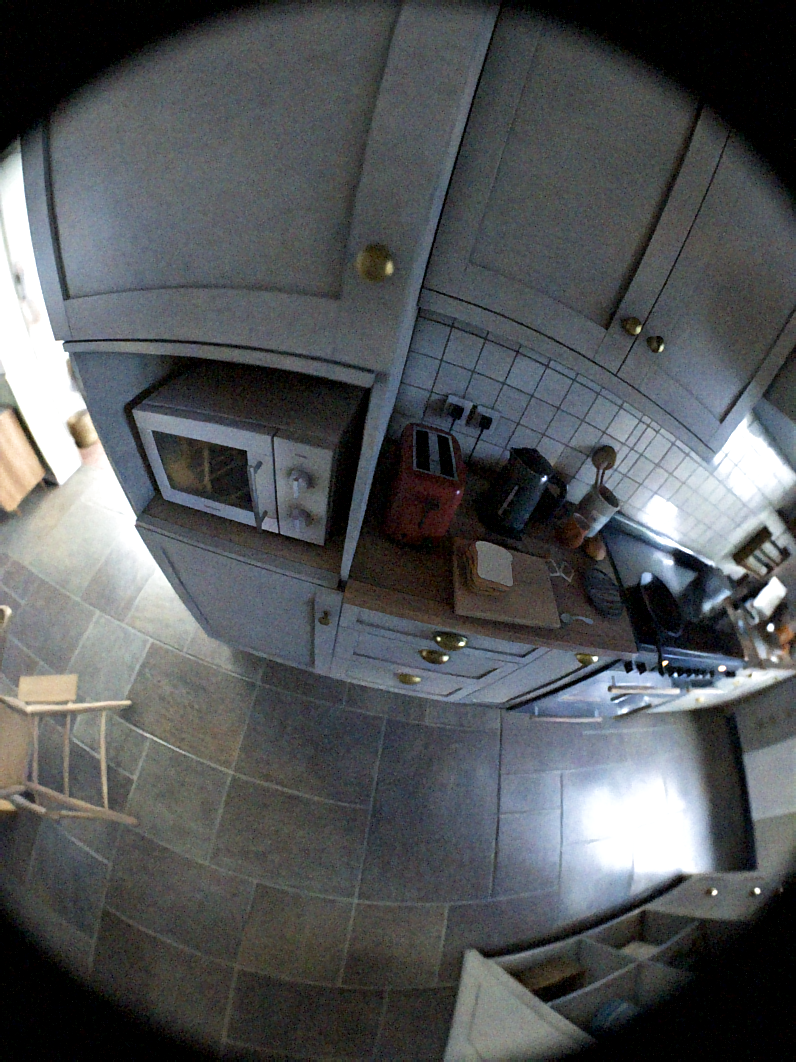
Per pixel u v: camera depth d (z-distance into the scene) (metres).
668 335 0.351
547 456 0.936
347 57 0.071
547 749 1.259
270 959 0.479
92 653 1.033
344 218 0.189
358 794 1.019
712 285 0.250
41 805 0.516
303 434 0.489
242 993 0.340
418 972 0.517
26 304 0.876
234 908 0.593
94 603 1.180
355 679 1.174
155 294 0.234
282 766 1.027
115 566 1.345
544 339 0.441
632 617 0.746
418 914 0.704
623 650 0.661
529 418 0.854
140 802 0.741
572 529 0.822
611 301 0.357
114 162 0.109
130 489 0.560
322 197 0.174
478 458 1.002
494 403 0.847
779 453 0.576
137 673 1.069
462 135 0.230
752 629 0.908
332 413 0.549
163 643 1.201
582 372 0.464
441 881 0.811
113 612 1.194
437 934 0.644
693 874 0.618
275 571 0.638
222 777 0.929
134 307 0.243
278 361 0.300
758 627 0.941
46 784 0.584
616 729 1.363
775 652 0.817
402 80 0.086
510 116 0.180
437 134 0.120
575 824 0.994
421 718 1.286
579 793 1.106
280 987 0.399
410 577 0.672
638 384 0.441
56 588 1.133
